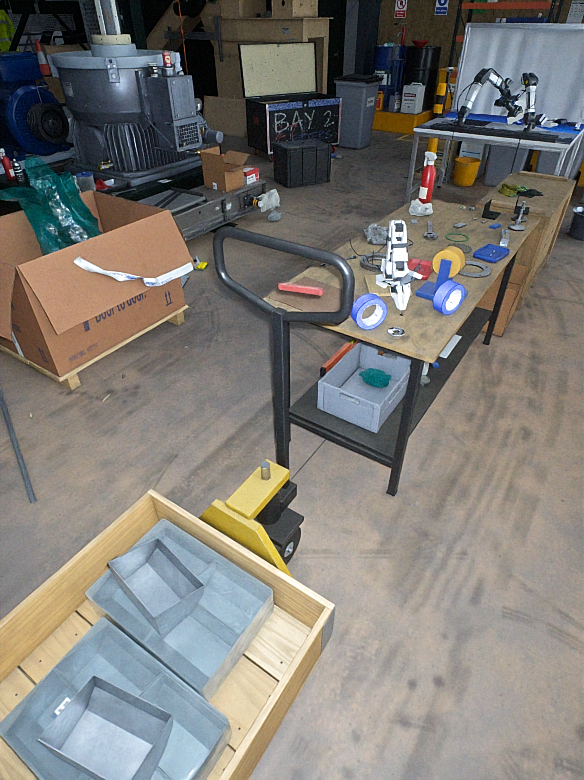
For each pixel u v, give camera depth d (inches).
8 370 108.38
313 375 106.74
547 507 78.24
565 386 103.50
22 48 501.65
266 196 181.06
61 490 81.15
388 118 318.12
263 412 96.90
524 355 112.85
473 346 115.92
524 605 65.33
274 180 230.51
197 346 116.07
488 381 104.93
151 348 115.40
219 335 120.01
